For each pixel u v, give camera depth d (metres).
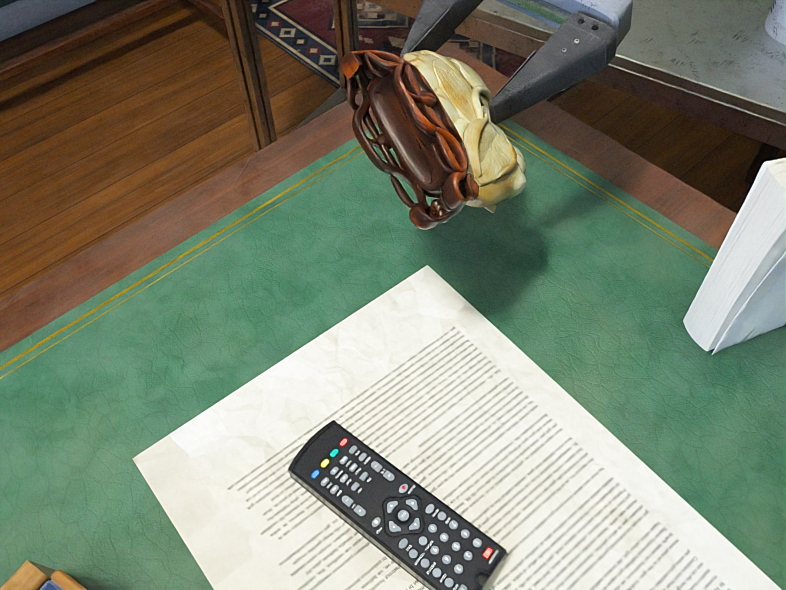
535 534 0.497
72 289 0.634
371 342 0.595
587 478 0.521
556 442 0.538
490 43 1.034
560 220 0.675
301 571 0.484
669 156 1.826
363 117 0.481
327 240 0.664
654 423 0.547
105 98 2.000
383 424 0.549
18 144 1.888
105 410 0.560
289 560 0.488
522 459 0.530
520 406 0.557
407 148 0.475
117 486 0.522
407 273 0.639
